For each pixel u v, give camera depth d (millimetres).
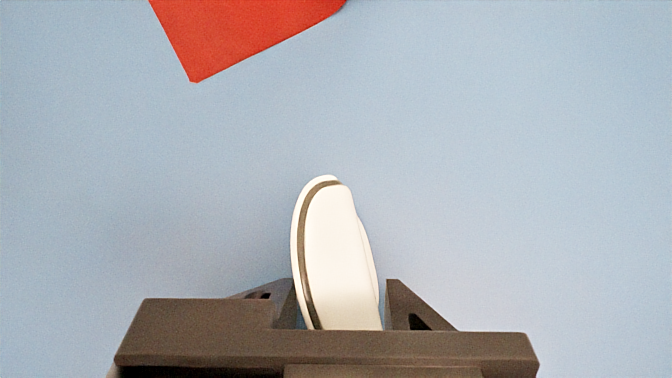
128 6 283
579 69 287
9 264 256
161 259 259
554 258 267
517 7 292
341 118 276
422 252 265
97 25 280
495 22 290
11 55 275
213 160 269
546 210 271
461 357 93
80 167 266
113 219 262
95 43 278
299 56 282
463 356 93
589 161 277
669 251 270
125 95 274
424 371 93
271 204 266
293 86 278
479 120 279
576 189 274
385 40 285
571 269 266
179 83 276
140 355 95
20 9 280
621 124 282
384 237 266
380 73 282
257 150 271
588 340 260
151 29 281
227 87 277
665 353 261
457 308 261
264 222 265
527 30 290
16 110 270
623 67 288
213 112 274
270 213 266
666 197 275
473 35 288
